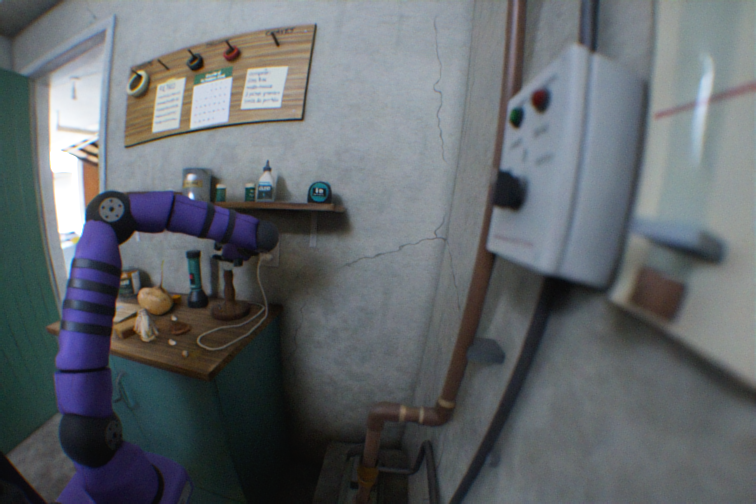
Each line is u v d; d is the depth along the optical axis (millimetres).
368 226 821
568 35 152
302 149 728
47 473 732
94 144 2851
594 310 175
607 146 116
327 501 744
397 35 544
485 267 300
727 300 60
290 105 653
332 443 972
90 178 3603
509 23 173
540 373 246
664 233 78
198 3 464
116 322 632
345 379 1068
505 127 231
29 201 734
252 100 644
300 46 561
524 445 249
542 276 260
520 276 313
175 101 629
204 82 605
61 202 3458
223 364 589
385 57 583
